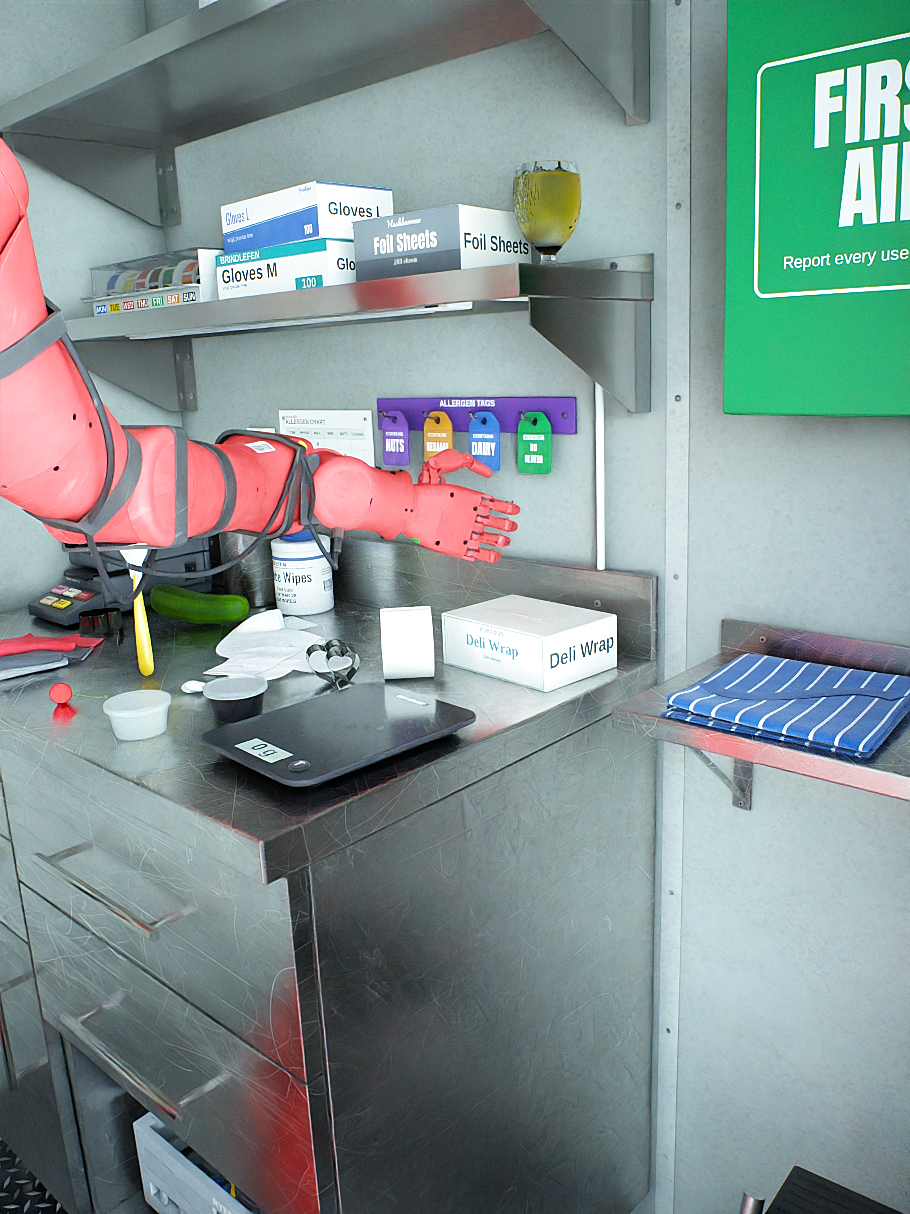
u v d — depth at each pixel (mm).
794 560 1034
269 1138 894
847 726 844
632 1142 1286
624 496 1159
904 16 745
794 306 851
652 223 1064
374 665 1187
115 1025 1080
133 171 1584
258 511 921
